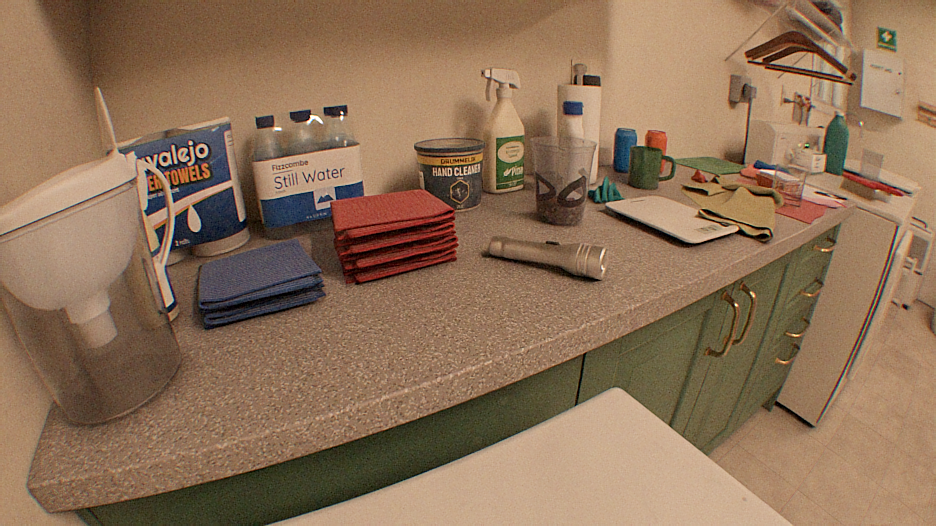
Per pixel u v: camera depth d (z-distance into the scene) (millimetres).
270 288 471
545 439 378
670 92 1231
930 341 1604
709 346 745
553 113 1052
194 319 462
